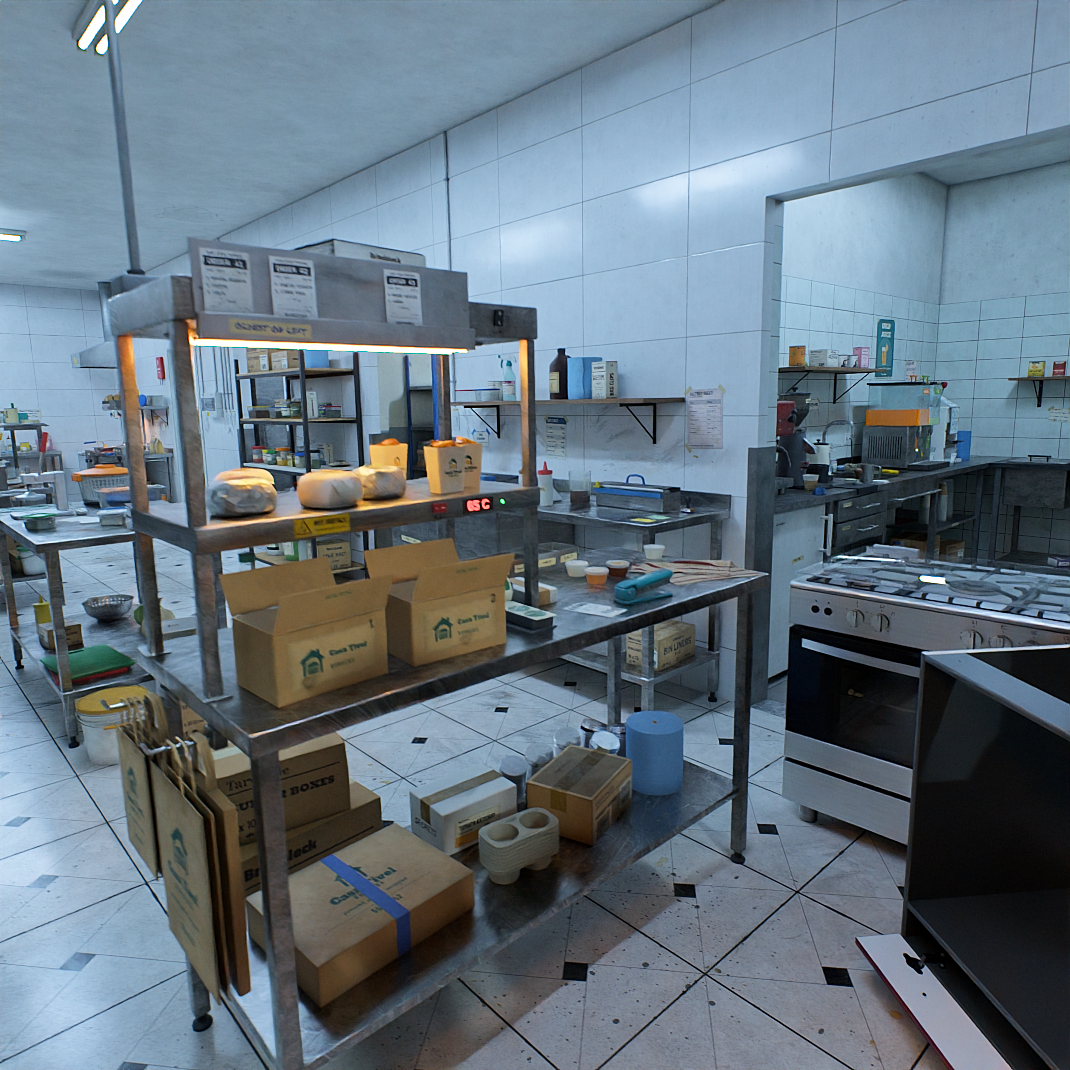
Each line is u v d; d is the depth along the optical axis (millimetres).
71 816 2601
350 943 1483
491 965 1876
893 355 5539
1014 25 2361
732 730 3175
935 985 1637
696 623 3572
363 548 5869
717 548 3347
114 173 5161
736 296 3198
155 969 1884
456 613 1468
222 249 1192
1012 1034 1508
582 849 1932
